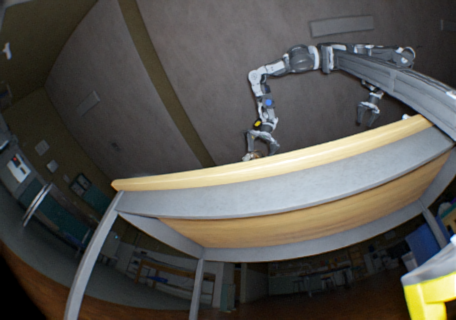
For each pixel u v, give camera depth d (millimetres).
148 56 1983
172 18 1889
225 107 2763
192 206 318
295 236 600
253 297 2951
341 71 2309
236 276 3614
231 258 678
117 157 3242
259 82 682
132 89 2216
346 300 1214
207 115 2861
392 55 396
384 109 2660
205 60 2293
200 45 2156
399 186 403
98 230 277
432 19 1364
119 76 2069
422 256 594
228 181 349
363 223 588
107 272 1530
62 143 2523
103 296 490
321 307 1230
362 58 346
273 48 2178
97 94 2234
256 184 326
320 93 2560
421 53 1848
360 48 506
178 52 2204
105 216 325
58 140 2402
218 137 3147
